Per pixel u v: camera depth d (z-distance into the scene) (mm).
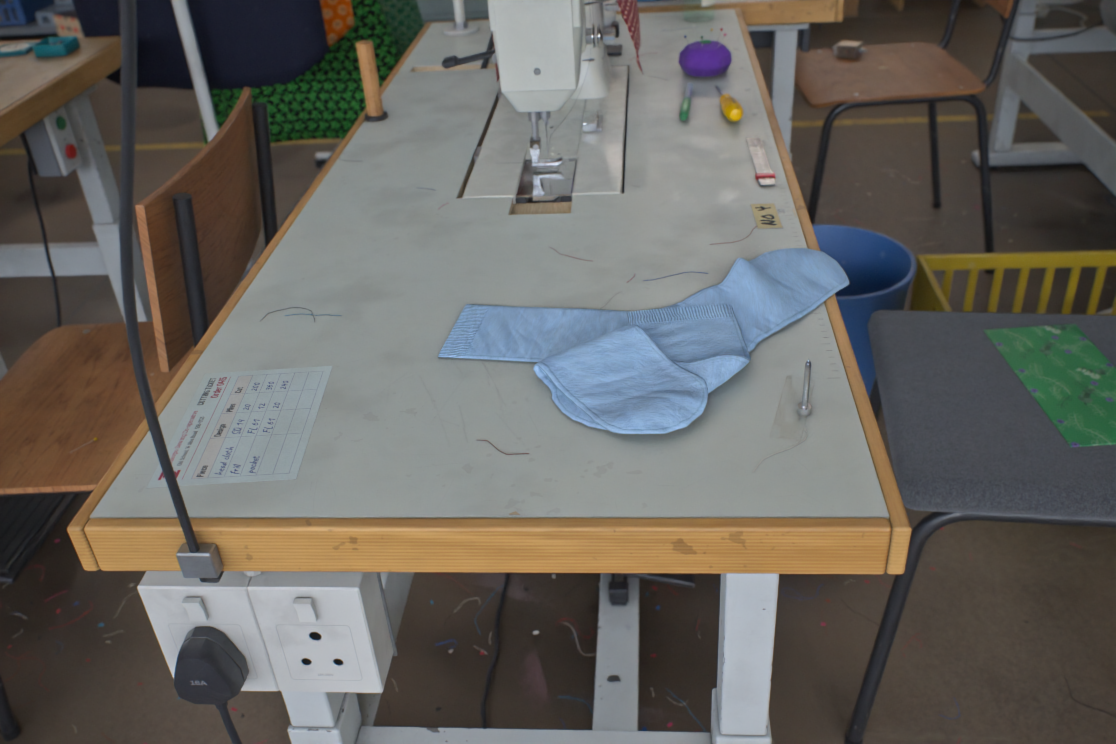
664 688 1464
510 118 1322
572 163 1174
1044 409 1210
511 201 1091
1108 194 2786
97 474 1220
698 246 971
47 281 2730
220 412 779
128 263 536
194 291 1104
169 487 633
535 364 789
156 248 1050
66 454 1261
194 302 1111
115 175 3386
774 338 821
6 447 1282
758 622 794
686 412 724
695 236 990
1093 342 1329
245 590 750
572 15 1026
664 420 718
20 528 1730
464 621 1597
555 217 1048
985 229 2389
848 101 2214
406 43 2689
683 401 732
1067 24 4210
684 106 1284
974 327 1378
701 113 1293
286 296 936
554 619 1589
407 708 1462
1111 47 2785
